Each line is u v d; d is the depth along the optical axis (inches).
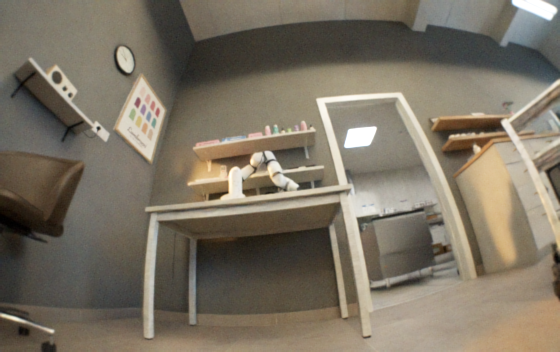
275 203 43.52
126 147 64.26
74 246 37.97
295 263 59.07
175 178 78.20
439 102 82.14
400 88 88.30
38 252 27.41
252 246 62.92
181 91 105.10
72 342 19.38
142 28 71.41
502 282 29.35
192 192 74.34
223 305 55.06
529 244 30.68
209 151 75.55
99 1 43.99
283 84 96.52
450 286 49.48
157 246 65.73
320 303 52.73
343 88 91.15
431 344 18.56
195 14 116.65
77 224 40.38
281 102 90.58
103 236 48.78
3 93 20.62
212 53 121.09
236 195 49.63
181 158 82.51
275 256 60.73
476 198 52.72
